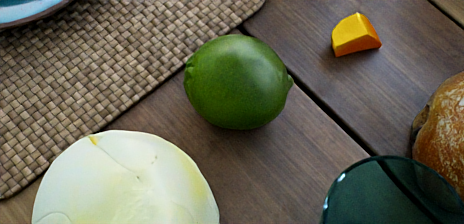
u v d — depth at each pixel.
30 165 0.438
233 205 0.435
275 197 0.438
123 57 0.481
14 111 0.456
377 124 0.467
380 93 0.479
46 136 0.448
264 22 0.505
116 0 0.505
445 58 0.496
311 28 0.504
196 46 0.488
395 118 0.470
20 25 0.471
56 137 0.448
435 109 0.432
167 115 0.464
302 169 0.449
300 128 0.463
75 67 0.475
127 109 0.463
